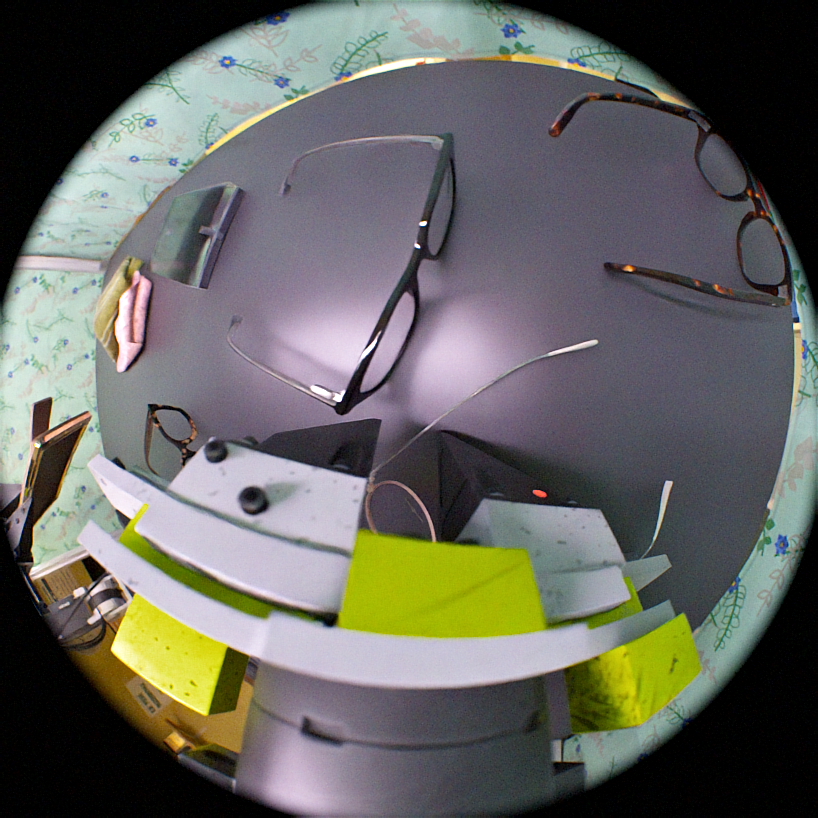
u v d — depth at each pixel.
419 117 0.110
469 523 0.065
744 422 0.078
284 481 0.051
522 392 0.125
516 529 0.054
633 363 0.105
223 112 0.119
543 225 0.107
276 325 0.162
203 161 0.176
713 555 0.090
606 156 0.082
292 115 0.134
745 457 0.078
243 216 0.161
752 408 0.073
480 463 0.091
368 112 0.117
